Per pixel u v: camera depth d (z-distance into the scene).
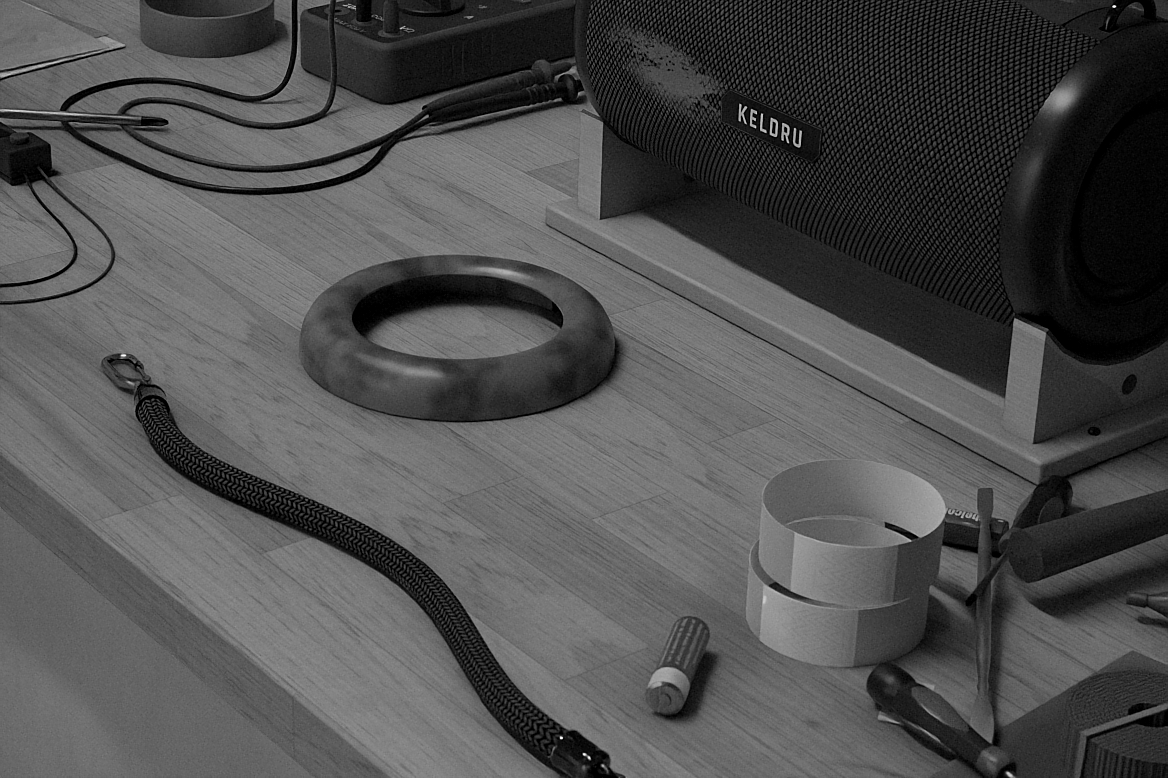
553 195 1.412
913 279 1.185
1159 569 1.071
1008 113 1.101
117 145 1.459
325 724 0.954
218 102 1.525
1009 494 1.125
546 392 1.180
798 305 1.265
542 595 1.038
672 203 1.376
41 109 1.506
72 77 1.555
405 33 1.533
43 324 1.248
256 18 1.599
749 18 1.210
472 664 0.972
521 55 1.584
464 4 1.577
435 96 1.545
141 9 1.605
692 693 0.978
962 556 1.076
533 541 1.076
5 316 1.254
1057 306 1.117
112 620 1.144
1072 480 1.138
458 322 1.264
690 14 1.238
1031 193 1.091
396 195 1.406
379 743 0.942
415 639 1.006
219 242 1.342
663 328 1.265
